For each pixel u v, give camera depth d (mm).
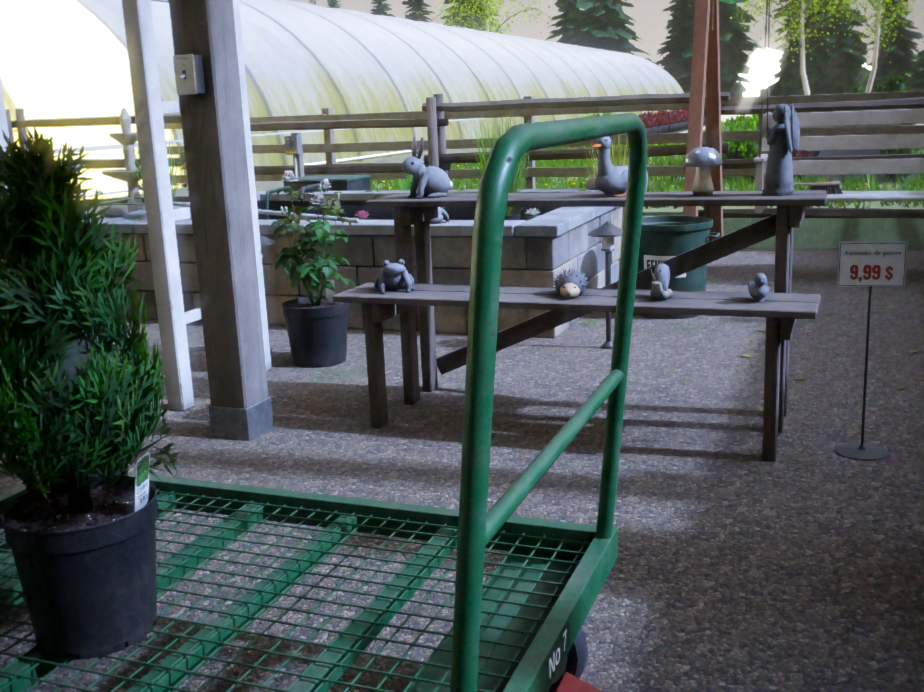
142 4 3292
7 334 1296
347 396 3705
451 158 7467
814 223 8026
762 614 2032
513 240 4449
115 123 8493
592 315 4929
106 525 1351
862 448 2908
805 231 7587
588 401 1438
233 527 1836
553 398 3574
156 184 3412
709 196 3084
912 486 2652
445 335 4629
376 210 6480
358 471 2931
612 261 5481
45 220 1290
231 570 2326
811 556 2276
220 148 3035
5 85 9597
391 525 1859
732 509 2552
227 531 1819
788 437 3068
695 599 2103
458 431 3254
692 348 4202
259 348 3280
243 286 3177
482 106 7297
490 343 937
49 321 1305
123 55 11446
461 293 3188
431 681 1309
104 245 1333
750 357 4019
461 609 1010
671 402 3469
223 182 3059
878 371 3745
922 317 4593
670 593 2133
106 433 1370
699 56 5528
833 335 4325
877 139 5743
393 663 1908
